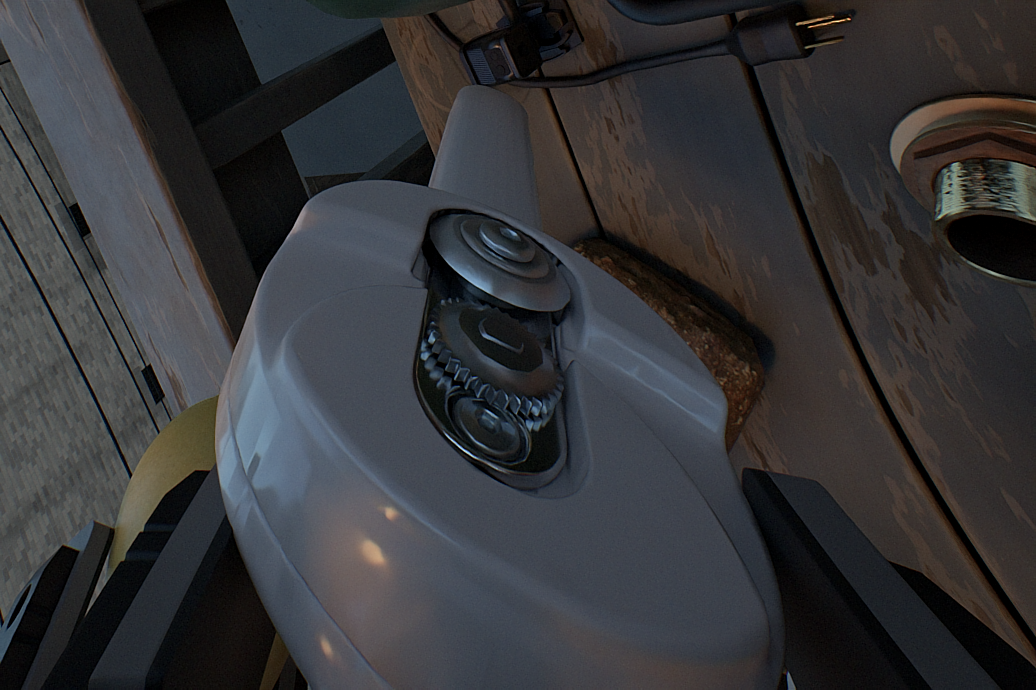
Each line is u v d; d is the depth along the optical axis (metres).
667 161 0.449
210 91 0.533
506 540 0.065
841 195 0.392
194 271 0.429
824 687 0.081
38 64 0.472
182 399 0.513
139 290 0.496
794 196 0.413
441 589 0.063
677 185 0.451
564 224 0.520
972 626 0.078
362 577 0.066
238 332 0.437
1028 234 0.314
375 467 0.067
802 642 0.083
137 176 0.434
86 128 0.458
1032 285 0.292
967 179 0.309
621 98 0.454
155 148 0.420
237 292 0.441
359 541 0.066
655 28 0.424
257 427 0.078
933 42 0.344
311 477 0.070
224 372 0.450
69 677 0.070
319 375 0.076
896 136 0.361
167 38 0.516
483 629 0.062
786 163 0.415
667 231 0.467
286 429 0.073
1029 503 0.404
